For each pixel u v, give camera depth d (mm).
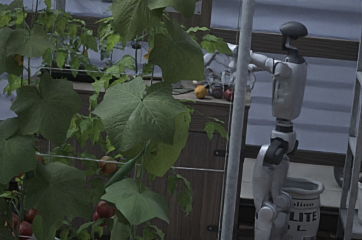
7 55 2232
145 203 2146
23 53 2219
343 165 5753
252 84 5124
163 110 2190
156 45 2229
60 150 3147
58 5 5694
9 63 2277
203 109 5116
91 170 3143
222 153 5155
